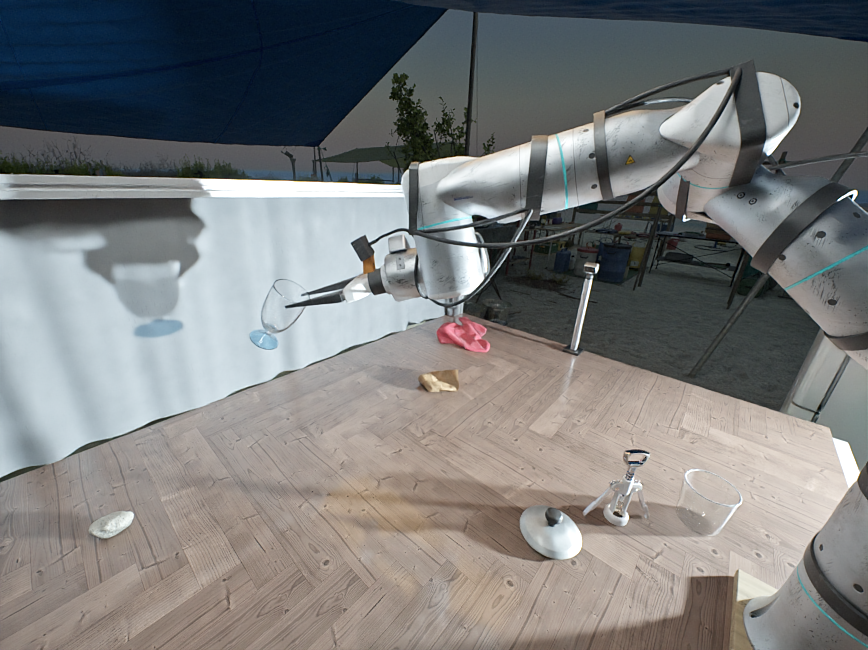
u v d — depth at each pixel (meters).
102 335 0.750
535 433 0.880
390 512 0.653
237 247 0.903
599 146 0.433
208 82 3.273
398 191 1.204
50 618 0.469
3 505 0.629
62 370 0.721
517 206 0.494
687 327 3.768
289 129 4.852
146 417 0.860
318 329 1.169
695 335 3.557
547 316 3.949
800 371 1.374
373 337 1.371
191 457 0.764
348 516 0.642
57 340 0.701
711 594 0.530
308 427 0.873
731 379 2.712
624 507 0.644
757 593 0.515
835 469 0.786
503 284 5.214
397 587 0.529
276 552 0.573
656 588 0.537
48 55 2.536
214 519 0.625
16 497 0.647
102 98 3.128
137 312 0.787
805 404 1.082
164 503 0.651
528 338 1.445
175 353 0.861
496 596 0.522
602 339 3.380
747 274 5.645
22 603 0.484
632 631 0.482
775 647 0.429
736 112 0.376
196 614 0.484
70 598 0.494
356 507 0.661
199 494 0.674
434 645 0.462
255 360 1.027
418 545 0.594
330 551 0.579
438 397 1.018
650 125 0.418
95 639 0.450
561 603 0.515
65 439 0.746
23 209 0.614
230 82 3.364
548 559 0.577
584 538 0.615
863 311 0.365
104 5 2.290
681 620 0.496
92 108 3.264
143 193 0.693
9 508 0.624
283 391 1.020
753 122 0.364
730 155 0.388
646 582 0.545
